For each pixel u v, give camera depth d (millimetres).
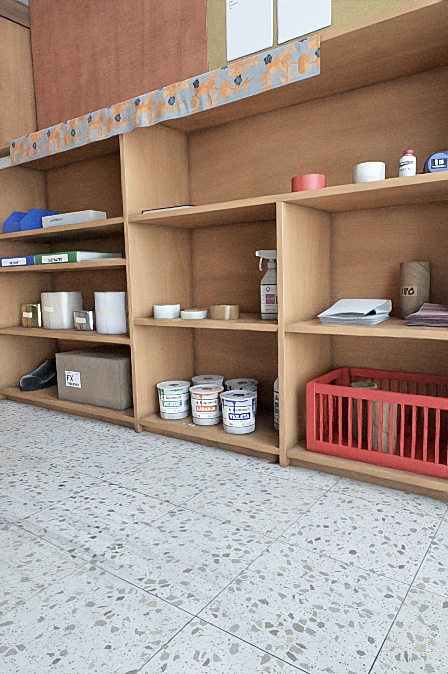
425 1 1105
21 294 2546
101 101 2315
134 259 1816
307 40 1275
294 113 1730
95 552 1064
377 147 1574
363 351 1686
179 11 1984
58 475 1494
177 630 821
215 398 1757
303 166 1734
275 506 1253
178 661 754
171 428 1776
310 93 1616
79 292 2347
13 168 2474
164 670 737
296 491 1336
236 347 2007
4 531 1165
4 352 2485
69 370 2160
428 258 1523
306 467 1489
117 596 913
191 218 1731
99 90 2314
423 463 1276
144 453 1662
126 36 2171
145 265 1865
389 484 1338
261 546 1069
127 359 2013
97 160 2367
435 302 1527
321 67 1416
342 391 1388
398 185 1202
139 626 833
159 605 885
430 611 849
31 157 2043
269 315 1606
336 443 1522
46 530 1164
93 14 2277
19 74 2547
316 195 1333
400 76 1497
